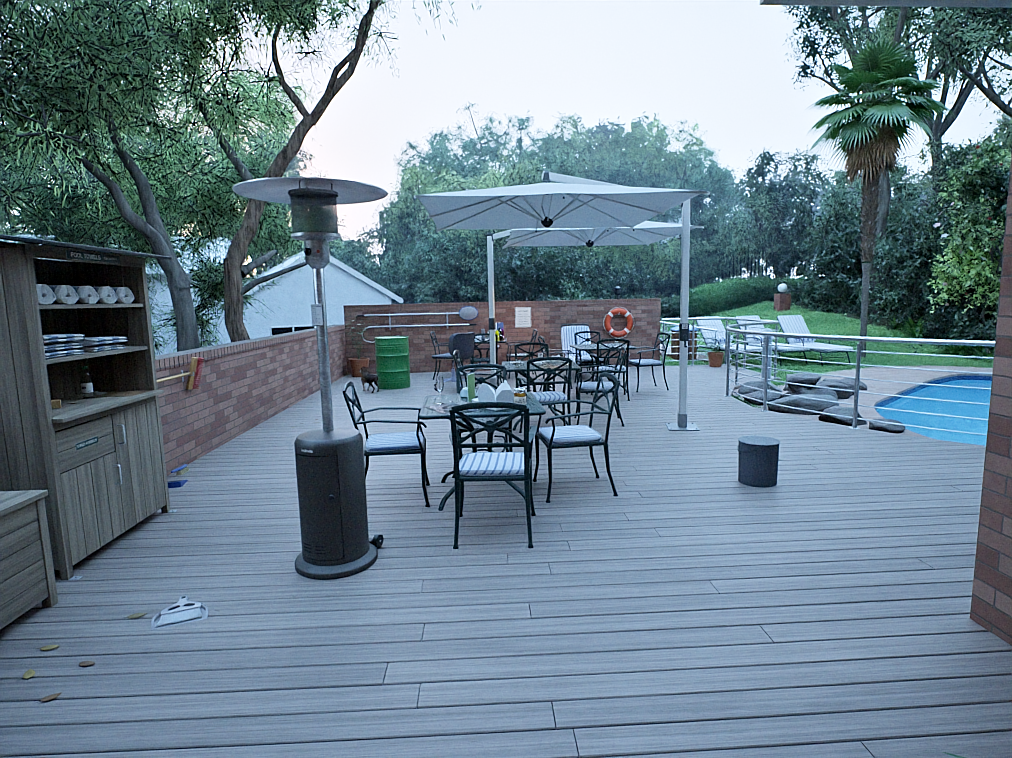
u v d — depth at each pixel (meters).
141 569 3.385
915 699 2.163
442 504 4.247
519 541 3.671
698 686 2.270
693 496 4.419
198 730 2.088
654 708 2.154
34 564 2.875
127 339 4.139
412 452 4.274
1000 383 2.498
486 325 12.350
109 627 2.774
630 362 9.578
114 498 3.696
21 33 5.802
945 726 2.024
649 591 3.012
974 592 2.660
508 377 11.195
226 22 8.222
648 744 1.981
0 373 3.107
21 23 5.810
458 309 12.278
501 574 3.237
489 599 2.968
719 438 6.179
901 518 3.895
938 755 1.898
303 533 3.285
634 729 2.052
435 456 5.715
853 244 18.195
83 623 2.813
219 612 2.894
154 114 6.911
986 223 12.803
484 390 4.223
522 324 12.379
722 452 5.631
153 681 2.367
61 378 3.913
